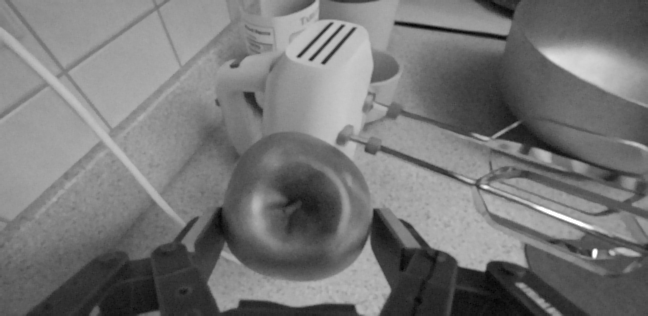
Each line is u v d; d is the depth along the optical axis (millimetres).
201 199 328
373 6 360
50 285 248
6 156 200
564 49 356
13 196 212
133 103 279
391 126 363
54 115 219
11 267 214
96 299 78
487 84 389
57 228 236
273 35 287
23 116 201
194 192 335
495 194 153
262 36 292
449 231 274
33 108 205
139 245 302
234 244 116
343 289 254
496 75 398
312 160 111
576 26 343
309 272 111
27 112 202
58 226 237
